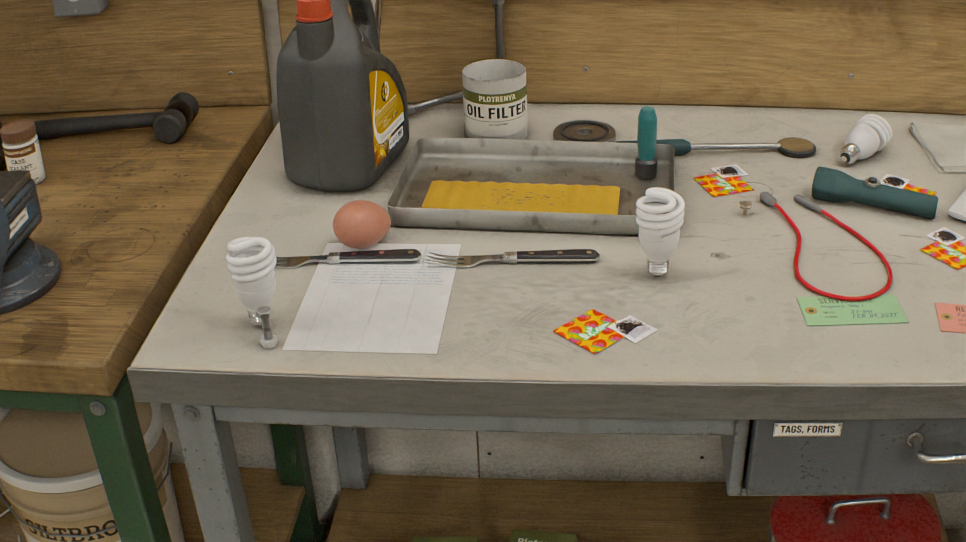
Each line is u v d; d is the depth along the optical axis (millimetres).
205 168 1639
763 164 1587
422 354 1208
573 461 2184
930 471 1212
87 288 1350
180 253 1445
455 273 1352
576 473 2199
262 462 2256
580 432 1249
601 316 1257
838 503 1643
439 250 1400
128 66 1822
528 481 2177
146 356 1218
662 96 1775
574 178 1559
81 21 1786
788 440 1204
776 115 1741
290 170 1550
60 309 1309
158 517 1412
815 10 1679
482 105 1623
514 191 1516
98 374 1212
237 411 1277
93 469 1661
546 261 1360
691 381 1150
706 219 1448
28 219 1379
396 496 2151
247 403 1207
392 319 1268
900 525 1642
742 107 1771
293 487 2179
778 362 1170
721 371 1161
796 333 1216
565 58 1758
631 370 1170
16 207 1340
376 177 1553
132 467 1333
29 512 1671
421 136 1705
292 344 1231
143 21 1779
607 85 1774
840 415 1150
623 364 1179
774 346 1196
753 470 1228
